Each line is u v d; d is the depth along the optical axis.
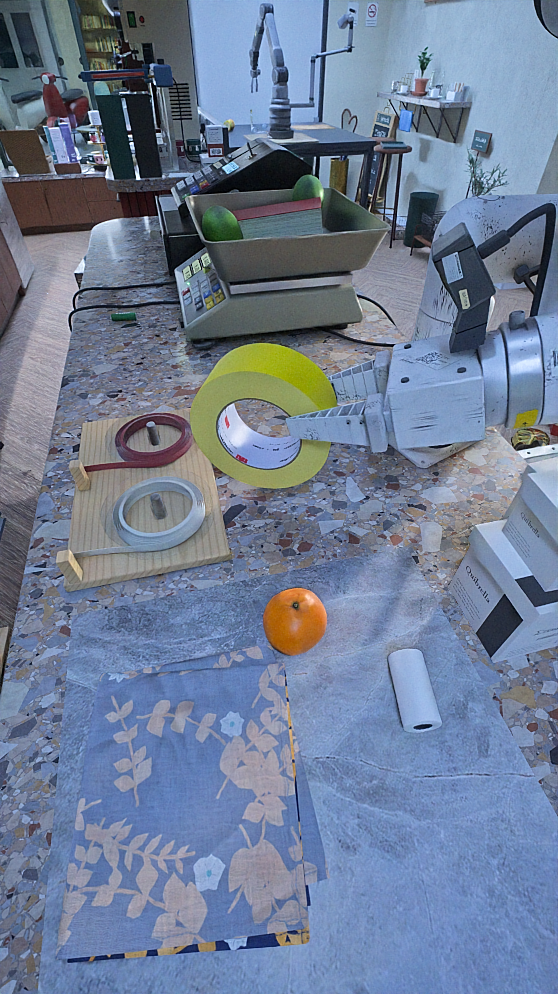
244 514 0.510
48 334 2.903
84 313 0.901
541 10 0.285
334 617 0.417
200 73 3.639
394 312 3.117
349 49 2.961
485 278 0.264
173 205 1.123
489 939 0.265
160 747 0.336
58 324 3.008
